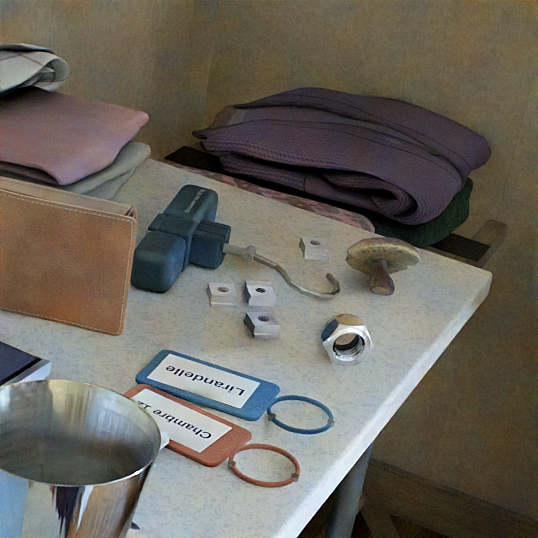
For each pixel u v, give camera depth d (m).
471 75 1.807
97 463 0.673
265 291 1.011
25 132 1.088
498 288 1.900
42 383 0.660
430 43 1.813
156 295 0.994
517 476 1.993
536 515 2.004
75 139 1.088
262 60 1.914
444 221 1.692
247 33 1.908
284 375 0.927
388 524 1.974
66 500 0.596
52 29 1.527
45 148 1.063
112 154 1.090
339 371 0.944
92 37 1.615
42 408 0.664
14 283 0.926
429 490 2.044
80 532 0.610
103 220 0.896
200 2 1.851
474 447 2.004
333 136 1.653
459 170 1.648
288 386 0.915
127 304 0.975
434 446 2.029
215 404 0.875
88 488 0.594
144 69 1.765
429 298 1.064
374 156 1.620
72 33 1.569
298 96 1.779
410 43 1.823
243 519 0.781
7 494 0.599
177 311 0.979
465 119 1.832
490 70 1.795
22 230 0.906
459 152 1.678
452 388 1.983
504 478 2.003
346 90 1.882
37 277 0.922
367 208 1.595
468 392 1.975
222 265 1.053
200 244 1.030
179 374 0.899
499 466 1.999
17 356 0.870
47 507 0.598
